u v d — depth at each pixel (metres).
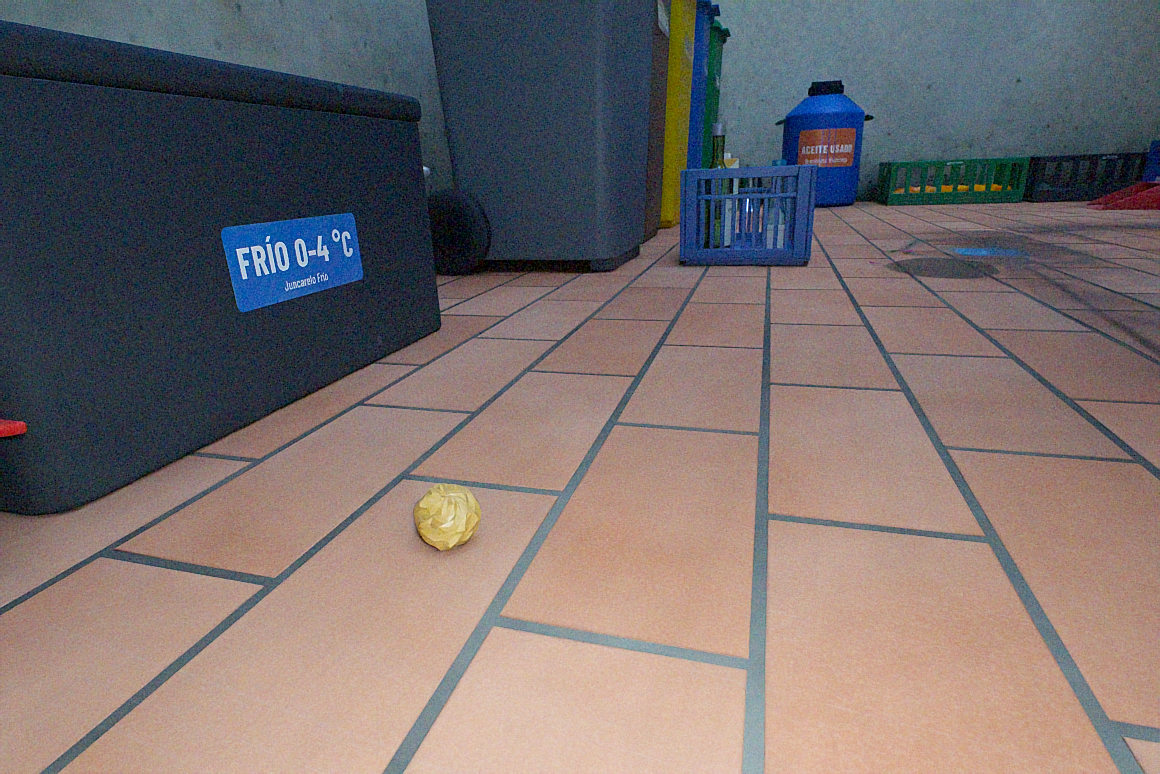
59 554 0.409
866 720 0.263
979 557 0.367
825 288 1.164
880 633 0.312
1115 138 3.161
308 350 0.685
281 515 0.445
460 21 1.322
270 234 0.623
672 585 0.353
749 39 3.464
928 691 0.276
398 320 0.851
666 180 2.344
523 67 1.317
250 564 0.389
